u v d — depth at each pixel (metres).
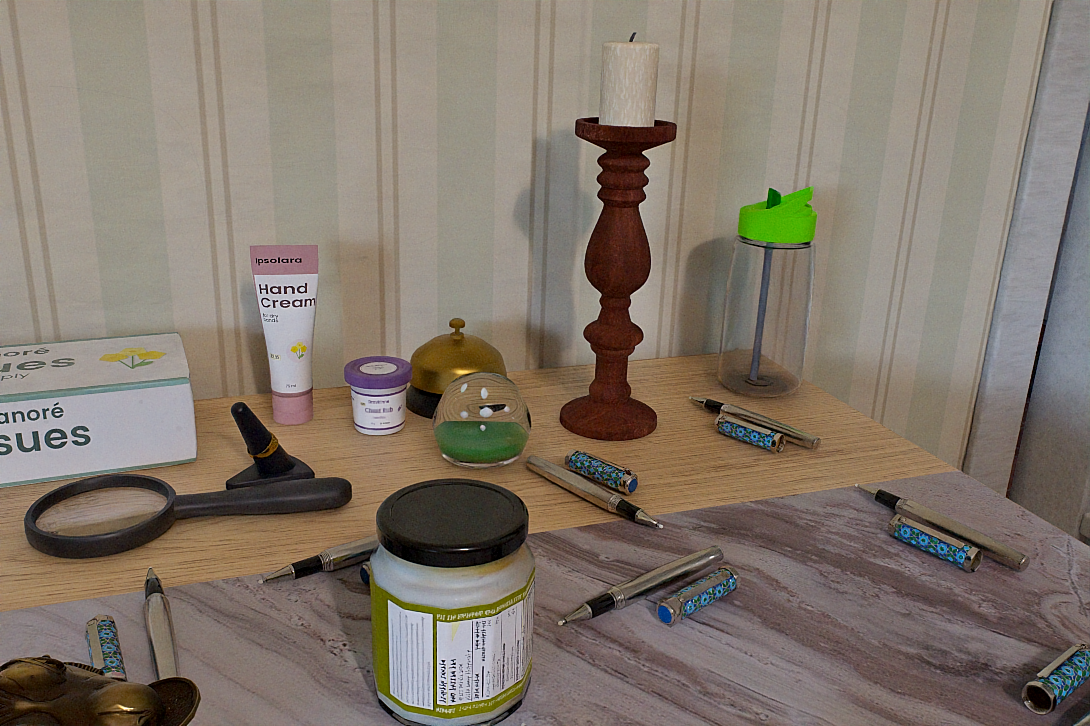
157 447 0.663
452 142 0.812
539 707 0.449
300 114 0.765
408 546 0.401
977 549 0.569
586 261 0.722
